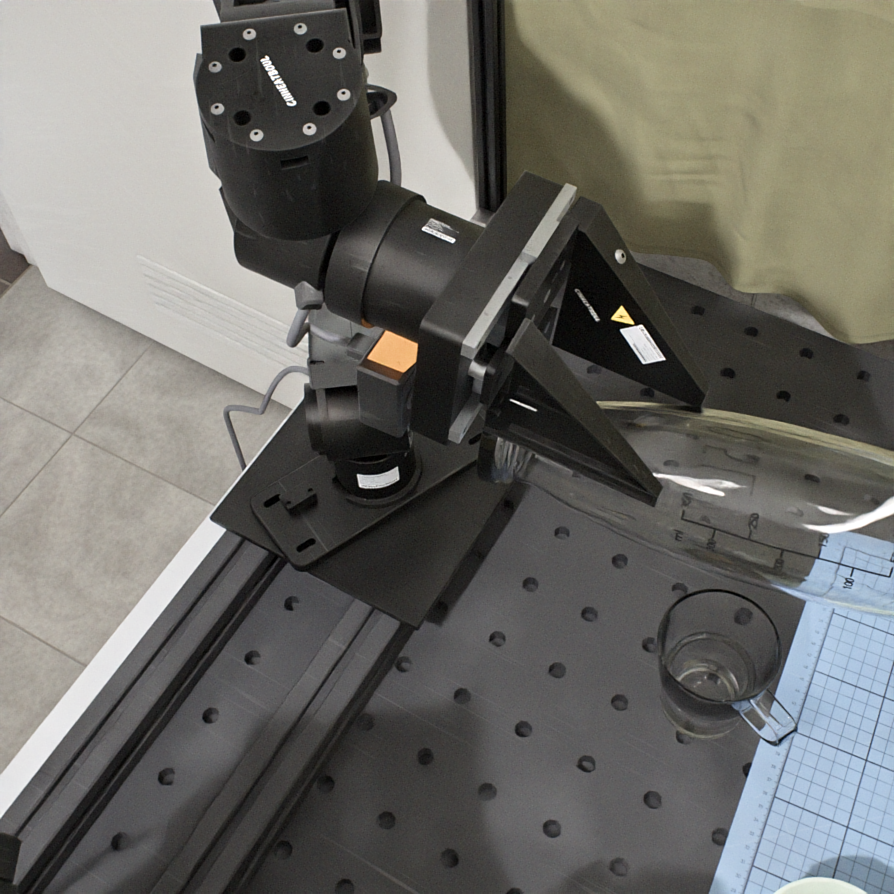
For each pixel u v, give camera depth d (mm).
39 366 2017
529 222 494
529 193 504
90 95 1554
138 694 851
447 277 484
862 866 799
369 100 534
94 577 1785
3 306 2097
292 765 817
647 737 858
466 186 1277
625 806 831
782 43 878
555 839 821
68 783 818
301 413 976
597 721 866
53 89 1594
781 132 933
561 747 857
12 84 1644
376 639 867
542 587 929
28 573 1794
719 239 1078
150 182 1636
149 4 1343
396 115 1254
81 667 1704
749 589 920
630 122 1012
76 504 1859
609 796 835
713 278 1468
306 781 835
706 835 817
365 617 878
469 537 904
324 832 831
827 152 939
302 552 892
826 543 488
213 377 1987
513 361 501
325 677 854
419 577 887
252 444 1907
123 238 1805
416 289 488
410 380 556
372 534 909
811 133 929
